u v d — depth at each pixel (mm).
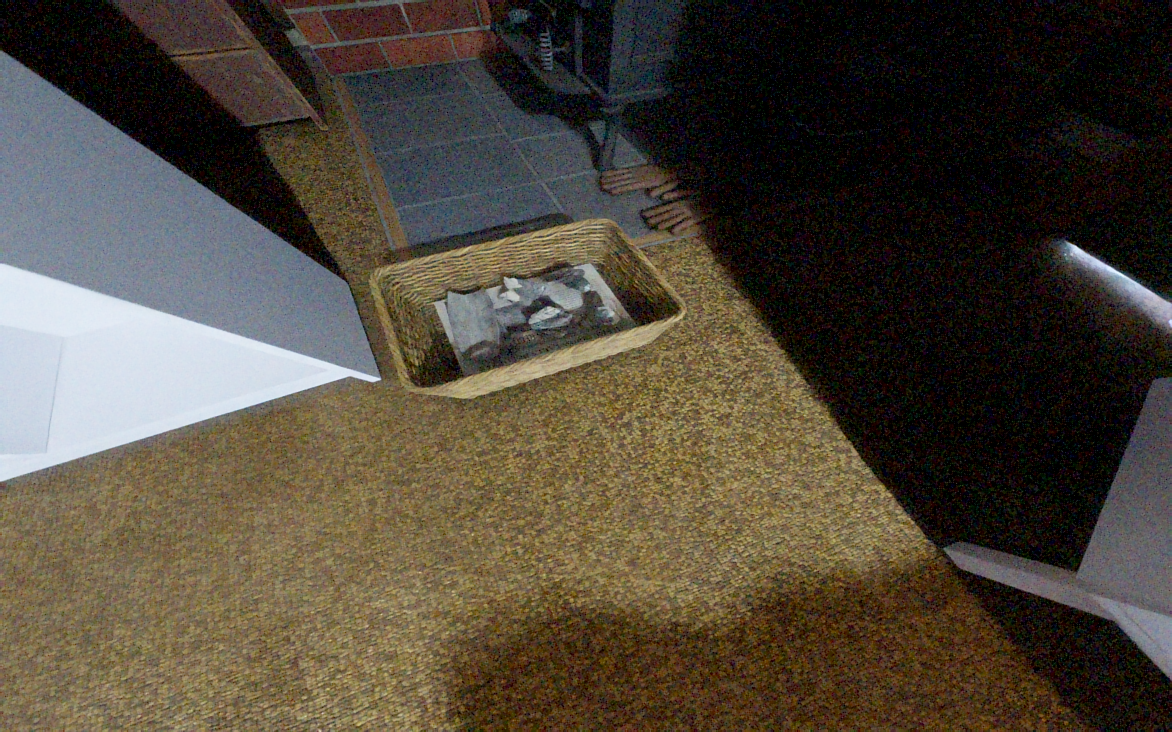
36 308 362
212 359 398
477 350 434
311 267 469
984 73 571
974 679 338
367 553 382
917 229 655
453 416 461
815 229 651
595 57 543
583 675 335
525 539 391
